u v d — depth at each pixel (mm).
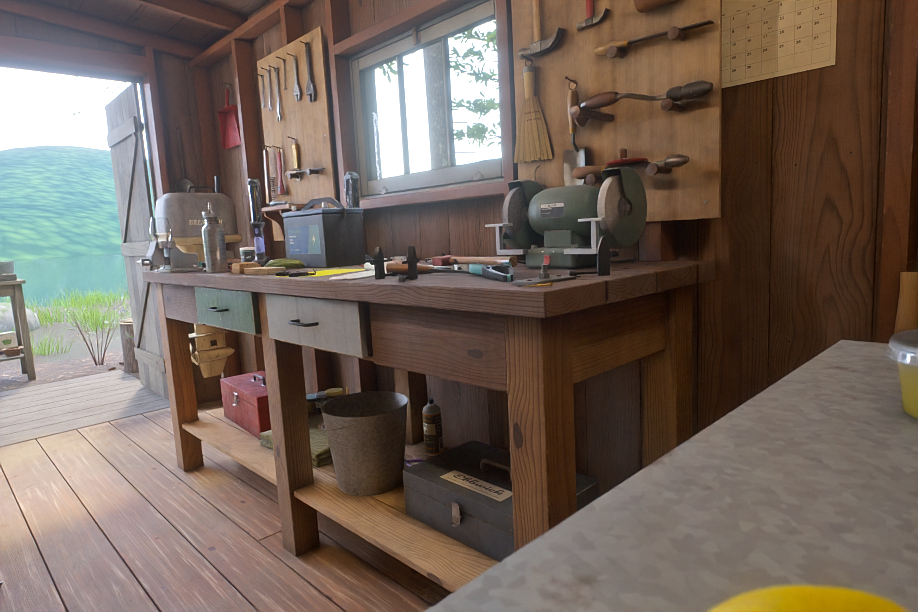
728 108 1383
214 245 2025
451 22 1968
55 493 2409
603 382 1740
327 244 1965
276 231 2910
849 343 628
